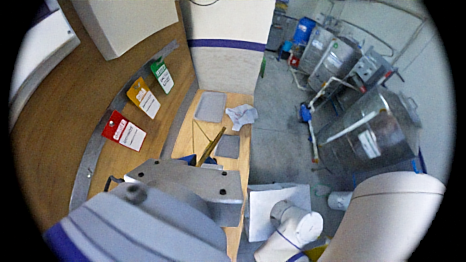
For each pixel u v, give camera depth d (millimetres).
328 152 942
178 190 59
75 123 83
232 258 258
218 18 365
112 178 72
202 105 683
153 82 311
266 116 1714
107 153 161
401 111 237
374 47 620
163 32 277
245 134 593
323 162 1052
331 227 755
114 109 178
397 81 396
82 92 92
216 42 475
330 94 1410
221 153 521
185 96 600
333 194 966
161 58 263
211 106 680
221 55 541
